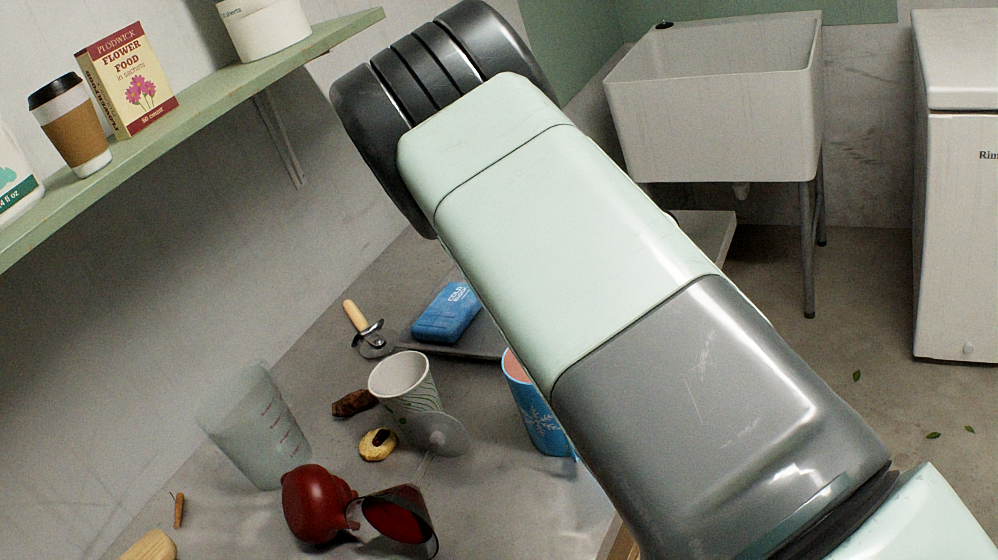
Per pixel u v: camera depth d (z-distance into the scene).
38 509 0.727
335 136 1.187
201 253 0.958
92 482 0.800
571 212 0.242
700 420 0.188
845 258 2.227
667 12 2.201
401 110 0.294
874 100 2.037
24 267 0.718
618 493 0.188
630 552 0.805
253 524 0.780
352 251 1.241
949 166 1.364
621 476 0.188
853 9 1.889
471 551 0.667
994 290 1.477
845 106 2.102
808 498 0.160
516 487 0.724
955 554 0.149
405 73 0.298
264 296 1.067
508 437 0.791
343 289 1.225
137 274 0.865
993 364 1.633
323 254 1.178
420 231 0.325
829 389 0.186
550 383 0.213
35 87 0.712
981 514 1.303
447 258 1.195
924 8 1.772
